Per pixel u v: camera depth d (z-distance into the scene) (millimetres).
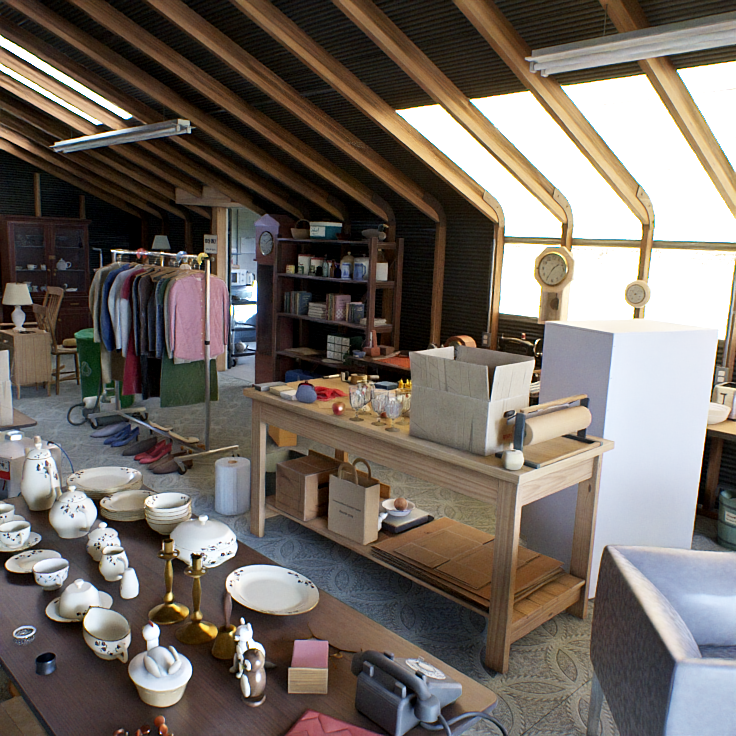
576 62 2847
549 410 2994
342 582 3495
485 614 2879
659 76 3141
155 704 1415
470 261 5858
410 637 3031
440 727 1383
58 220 9173
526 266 5476
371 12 3486
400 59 3673
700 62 3155
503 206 5498
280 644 1660
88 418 6097
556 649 2985
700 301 4550
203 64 4782
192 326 4925
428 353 3100
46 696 1442
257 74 4477
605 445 3051
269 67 4514
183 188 7533
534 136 4298
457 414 2876
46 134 7620
